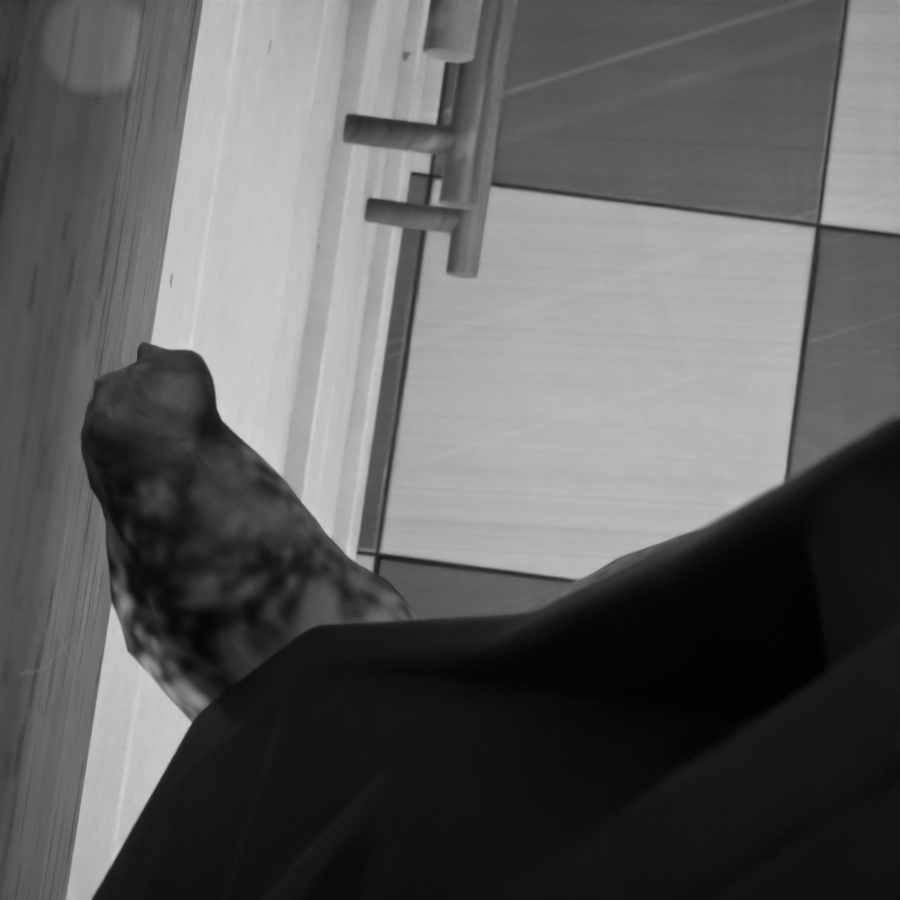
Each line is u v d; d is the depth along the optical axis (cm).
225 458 14.5
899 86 115.9
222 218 45.4
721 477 114.1
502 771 10.2
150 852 12.8
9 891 23.8
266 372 57.0
